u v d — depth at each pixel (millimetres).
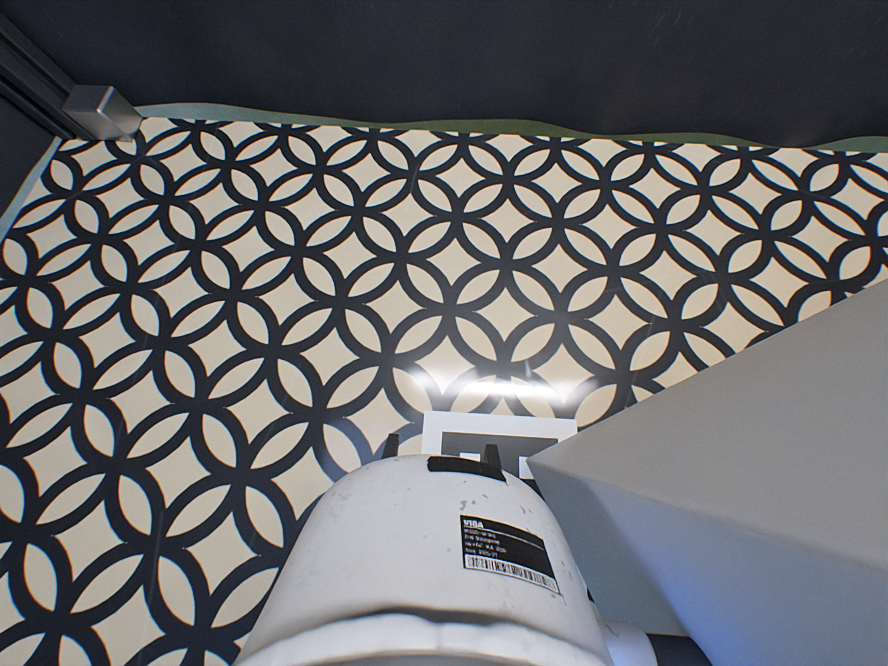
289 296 217
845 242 226
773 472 53
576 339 205
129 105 257
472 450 185
